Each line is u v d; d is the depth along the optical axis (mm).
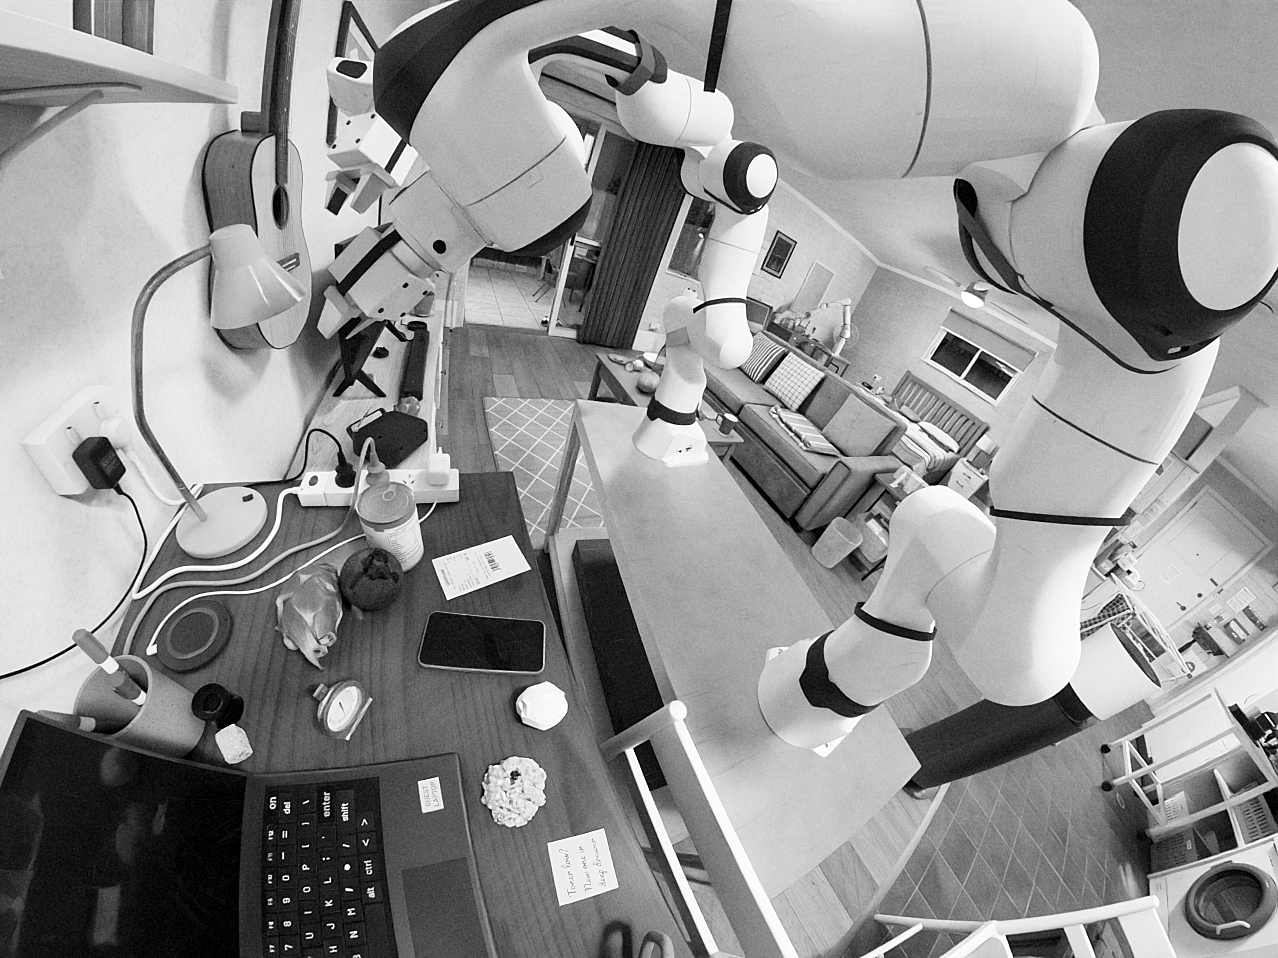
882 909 610
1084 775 1065
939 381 4064
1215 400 1020
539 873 224
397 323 1519
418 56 107
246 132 305
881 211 2602
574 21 106
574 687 390
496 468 1675
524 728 332
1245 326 537
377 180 253
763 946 191
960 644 240
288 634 259
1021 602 195
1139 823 779
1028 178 110
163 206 223
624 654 918
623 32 262
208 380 400
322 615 285
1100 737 1321
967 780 1015
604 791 305
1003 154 108
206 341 382
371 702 288
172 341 301
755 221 560
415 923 152
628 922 206
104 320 178
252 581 312
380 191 264
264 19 238
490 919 180
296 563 358
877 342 4795
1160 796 766
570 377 2788
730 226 569
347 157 237
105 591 182
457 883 189
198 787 122
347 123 229
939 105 97
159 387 285
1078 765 1121
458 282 2642
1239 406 783
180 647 212
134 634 190
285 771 200
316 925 118
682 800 317
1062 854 710
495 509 568
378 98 122
